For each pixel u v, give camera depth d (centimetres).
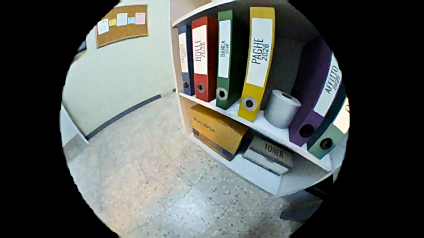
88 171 31.0
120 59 70.3
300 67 19.1
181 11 21.2
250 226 22.0
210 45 21.8
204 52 23.4
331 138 7.0
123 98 99.4
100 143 62.5
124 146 65.6
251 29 11.6
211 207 35.0
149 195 37.3
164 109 117.7
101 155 51.0
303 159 25.1
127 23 44.8
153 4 46.4
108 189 29.7
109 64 61.1
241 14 13.9
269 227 17.5
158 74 128.3
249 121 25.5
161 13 66.3
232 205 34.8
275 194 29.0
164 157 61.5
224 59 20.8
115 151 59.1
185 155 63.8
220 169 54.6
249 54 15.7
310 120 11.7
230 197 39.0
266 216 24.2
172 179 48.5
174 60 35.2
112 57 59.6
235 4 9.5
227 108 30.9
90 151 49.4
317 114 9.8
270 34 9.8
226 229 23.2
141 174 47.9
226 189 43.3
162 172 51.7
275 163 35.8
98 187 26.1
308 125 12.4
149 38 83.7
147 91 127.4
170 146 70.0
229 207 34.1
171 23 23.0
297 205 20.5
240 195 39.1
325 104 7.5
